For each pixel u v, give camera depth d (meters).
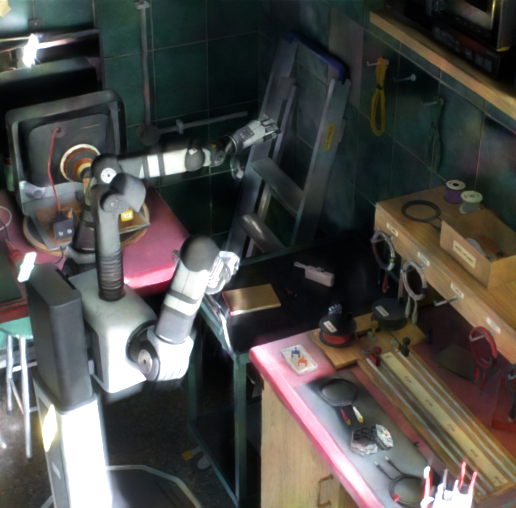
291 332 2.997
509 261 2.401
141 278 3.192
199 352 3.531
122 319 2.570
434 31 2.252
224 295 3.125
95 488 2.805
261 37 3.744
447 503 2.220
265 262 3.286
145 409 3.876
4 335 3.937
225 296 3.121
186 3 3.567
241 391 2.971
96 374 2.673
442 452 2.482
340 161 3.418
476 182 2.735
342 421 2.592
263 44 3.743
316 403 2.647
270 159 3.671
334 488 2.600
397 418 2.604
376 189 3.243
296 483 2.840
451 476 2.437
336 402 2.632
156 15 3.541
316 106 3.480
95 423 2.695
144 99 3.662
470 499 2.249
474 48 2.139
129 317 2.577
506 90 2.092
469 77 2.146
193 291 2.433
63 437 2.680
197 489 3.545
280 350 2.825
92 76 3.460
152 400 3.917
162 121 3.767
